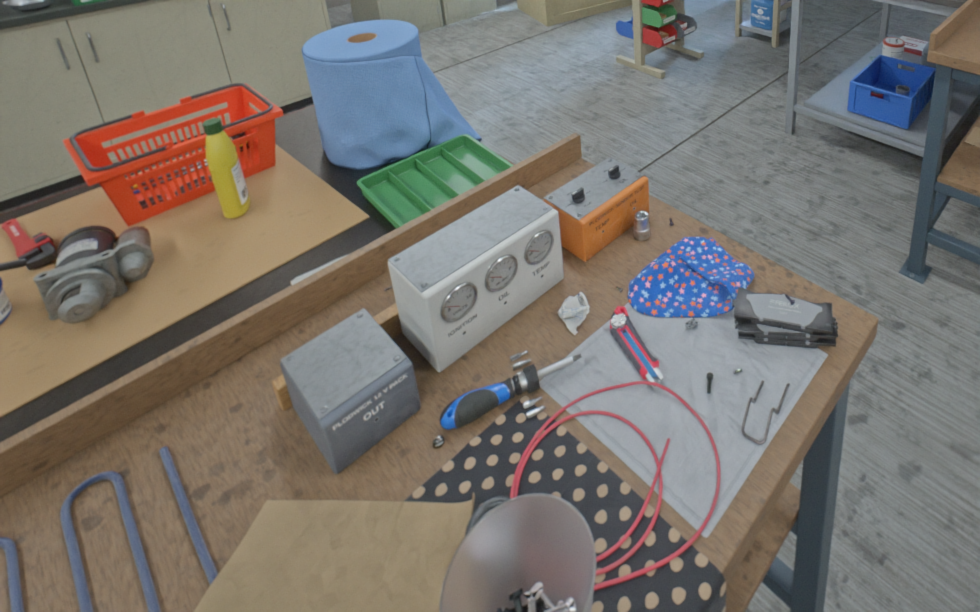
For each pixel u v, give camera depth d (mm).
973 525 1447
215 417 789
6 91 2451
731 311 951
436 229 1092
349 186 1419
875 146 3013
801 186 2706
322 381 745
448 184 1420
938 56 1909
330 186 1413
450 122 1550
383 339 803
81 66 2612
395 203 1353
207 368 841
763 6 4200
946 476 1552
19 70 2468
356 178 1449
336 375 753
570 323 925
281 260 1187
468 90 3592
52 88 2555
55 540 658
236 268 1167
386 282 1009
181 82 2901
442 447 753
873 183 2726
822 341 880
